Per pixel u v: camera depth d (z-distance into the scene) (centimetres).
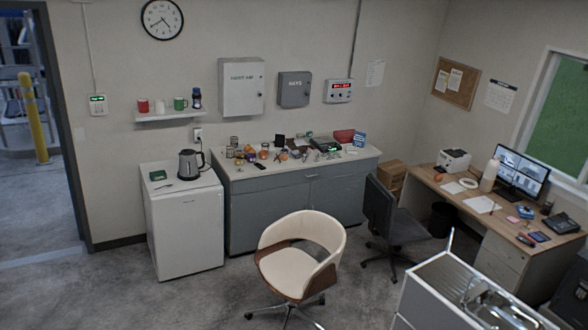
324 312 325.9
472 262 397.5
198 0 305.4
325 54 377.5
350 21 373.4
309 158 364.5
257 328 306.5
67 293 319.7
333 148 377.7
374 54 403.2
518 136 371.3
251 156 352.0
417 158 488.9
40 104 533.1
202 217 322.8
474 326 223.6
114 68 300.5
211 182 323.1
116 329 294.8
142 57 305.8
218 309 319.1
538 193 341.7
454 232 439.3
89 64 291.7
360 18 376.8
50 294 317.3
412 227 361.2
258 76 339.9
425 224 447.7
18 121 488.8
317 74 383.5
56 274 336.0
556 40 327.4
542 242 310.1
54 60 279.7
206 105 346.9
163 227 310.4
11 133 524.7
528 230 322.8
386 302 341.3
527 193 350.4
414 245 413.0
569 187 337.5
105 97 304.3
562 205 342.7
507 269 316.0
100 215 349.0
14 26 538.7
